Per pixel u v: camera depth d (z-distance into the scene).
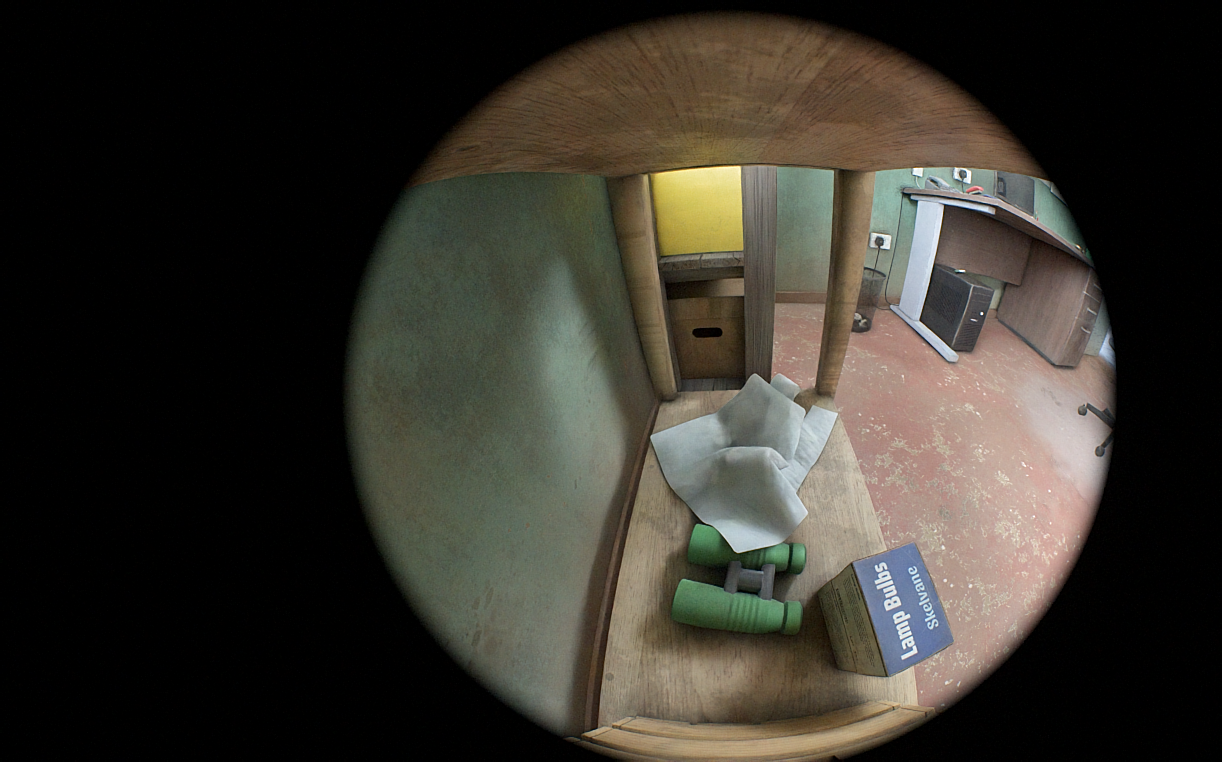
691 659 0.229
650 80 0.063
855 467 0.439
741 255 0.561
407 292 0.112
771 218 0.492
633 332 0.643
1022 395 0.825
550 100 0.055
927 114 0.069
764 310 0.626
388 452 0.098
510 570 0.204
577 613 0.298
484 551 0.177
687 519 0.384
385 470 0.093
